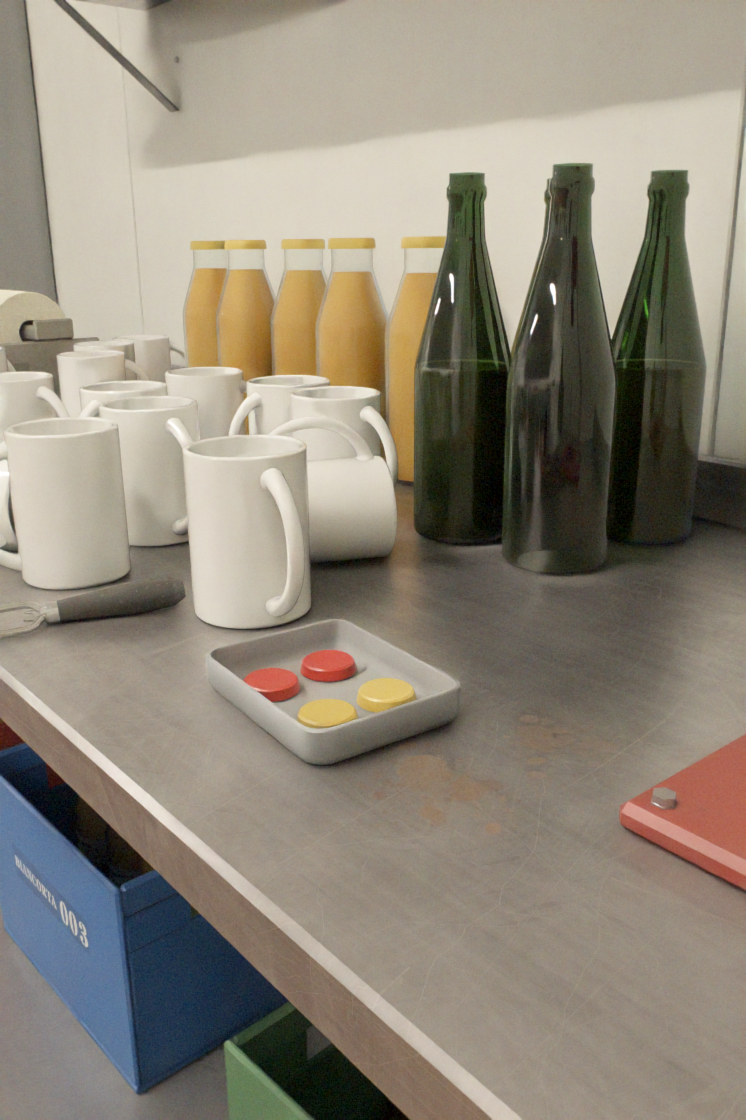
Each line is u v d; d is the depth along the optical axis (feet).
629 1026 1.077
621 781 1.568
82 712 1.818
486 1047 1.051
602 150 3.109
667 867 1.351
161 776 1.595
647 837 1.395
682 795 1.441
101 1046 3.978
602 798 1.520
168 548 2.803
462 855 1.382
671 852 1.380
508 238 3.479
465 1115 1.017
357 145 3.990
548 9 3.156
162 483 2.755
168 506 2.781
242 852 1.393
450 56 3.513
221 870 1.368
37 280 6.484
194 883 1.442
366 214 4.034
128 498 2.767
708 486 2.989
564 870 1.346
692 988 1.131
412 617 2.267
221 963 3.909
